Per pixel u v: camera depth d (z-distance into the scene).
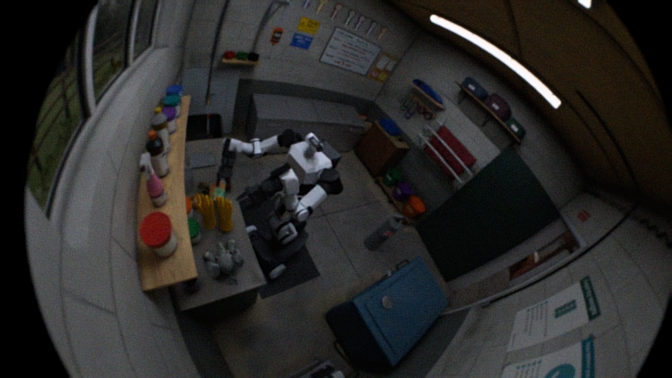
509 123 1.839
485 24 0.918
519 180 2.013
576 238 0.955
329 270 2.263
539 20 0.363
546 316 0.668
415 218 3.520
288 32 1.820
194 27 1.060
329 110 3.070
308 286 2.024
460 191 2.763
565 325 0.476
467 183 2.654
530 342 0.609
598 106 0.420
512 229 2.151
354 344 1.519
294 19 1.683
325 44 2.239
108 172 0.258
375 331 1.287
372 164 3.689
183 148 0.743
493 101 1.907
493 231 2.387
